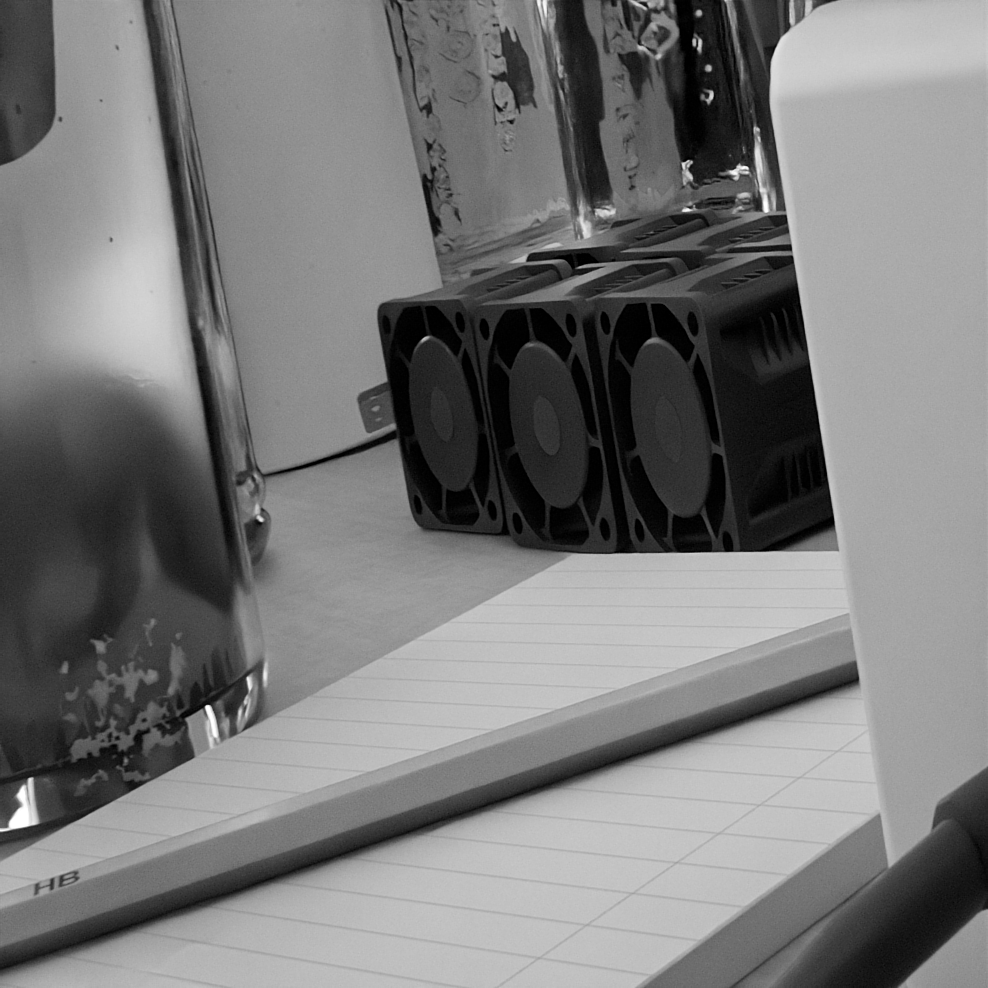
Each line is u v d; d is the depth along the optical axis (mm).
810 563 423
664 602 423
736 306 456
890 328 227
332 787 344
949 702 230
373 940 311
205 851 338
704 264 495
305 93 659
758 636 391
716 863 305
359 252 668
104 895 335
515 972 289
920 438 226
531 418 508
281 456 669
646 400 475
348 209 666
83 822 389
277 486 655
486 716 388
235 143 657
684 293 458
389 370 558
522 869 321
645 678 385
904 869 206
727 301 456
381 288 672
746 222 528
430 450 552
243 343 666
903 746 238
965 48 210
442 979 293
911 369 225
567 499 504
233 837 338
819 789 320
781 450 462
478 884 320
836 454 239
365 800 342
